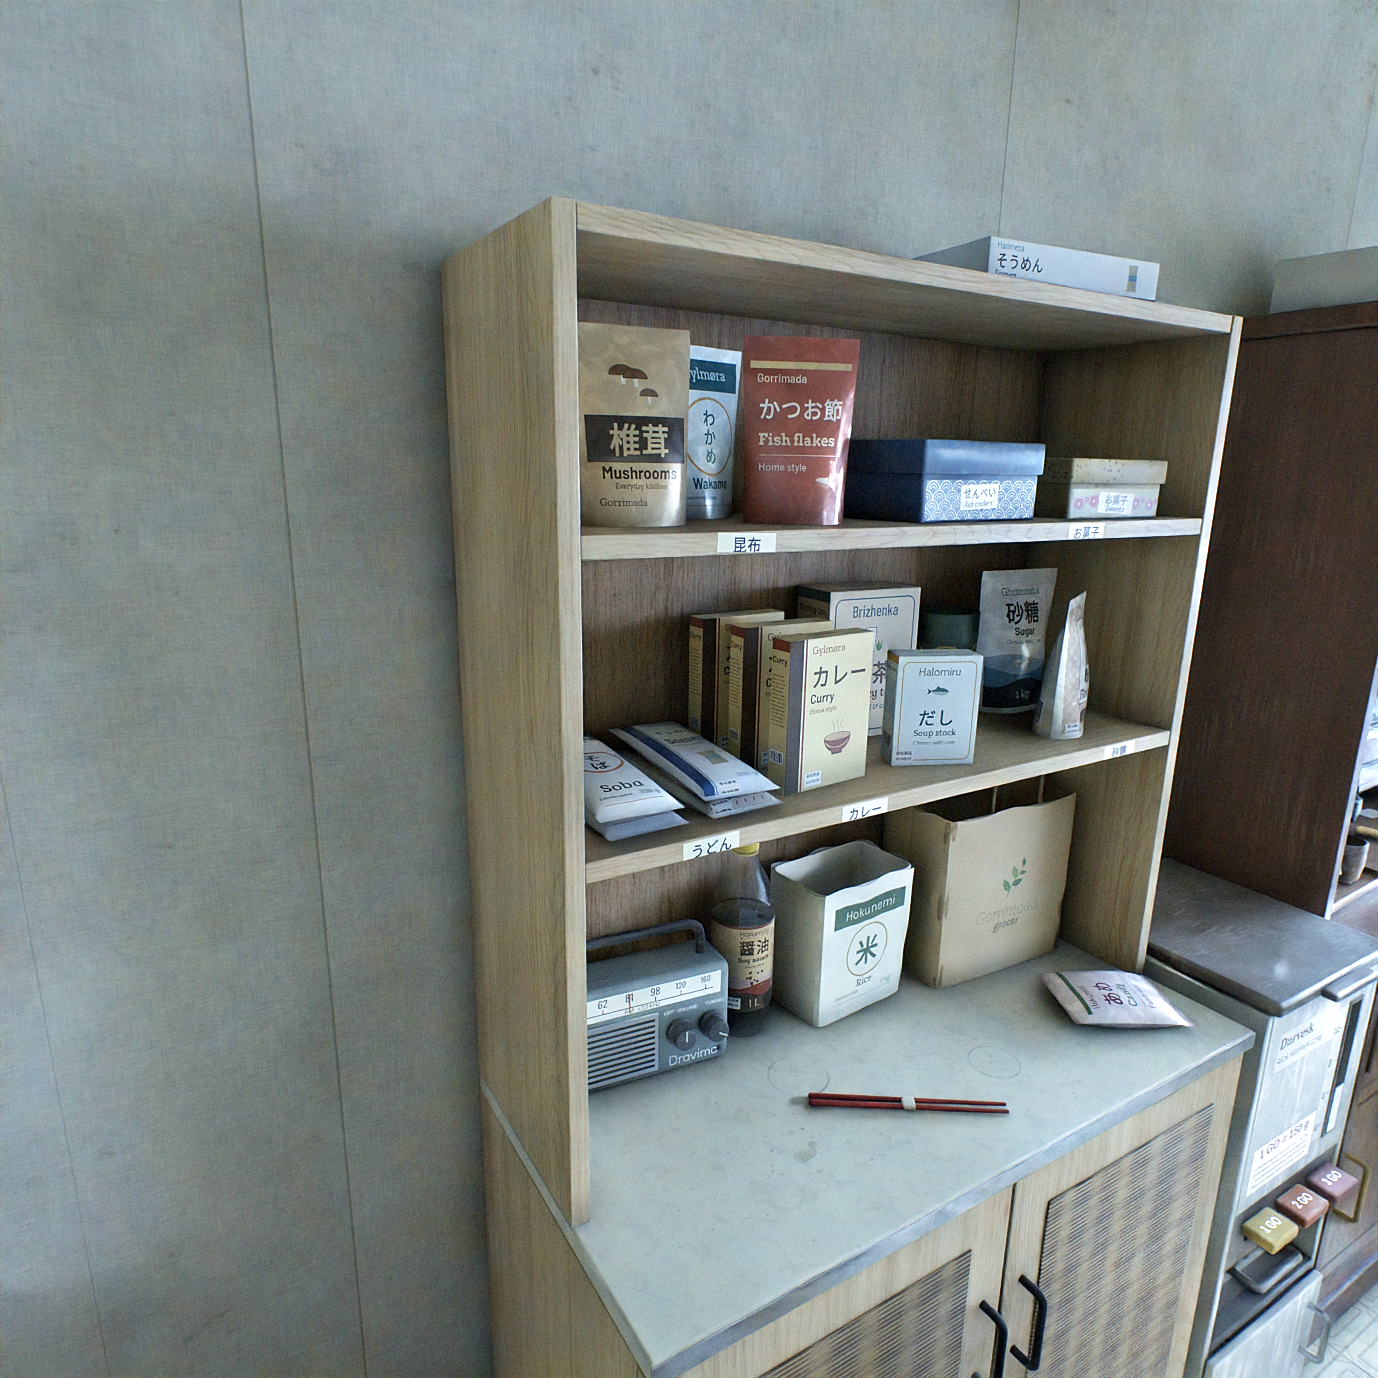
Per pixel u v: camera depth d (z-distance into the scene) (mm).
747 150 1014
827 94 1051
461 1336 1165
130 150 735
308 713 901
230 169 772
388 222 843
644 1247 848
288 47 774
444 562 939
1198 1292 1340
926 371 1205
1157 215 1389
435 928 1023
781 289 876
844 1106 1034
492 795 921
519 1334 1069
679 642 1097
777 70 1012
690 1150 969
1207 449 1141
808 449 885
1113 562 1268
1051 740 1171
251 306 801
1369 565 1358
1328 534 1400
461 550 916
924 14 1095
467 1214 1129
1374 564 1353
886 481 978
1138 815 1279
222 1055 930
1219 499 1533
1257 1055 1225
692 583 1088
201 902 888
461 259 819
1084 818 1355
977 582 1344
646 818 850
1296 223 1579
